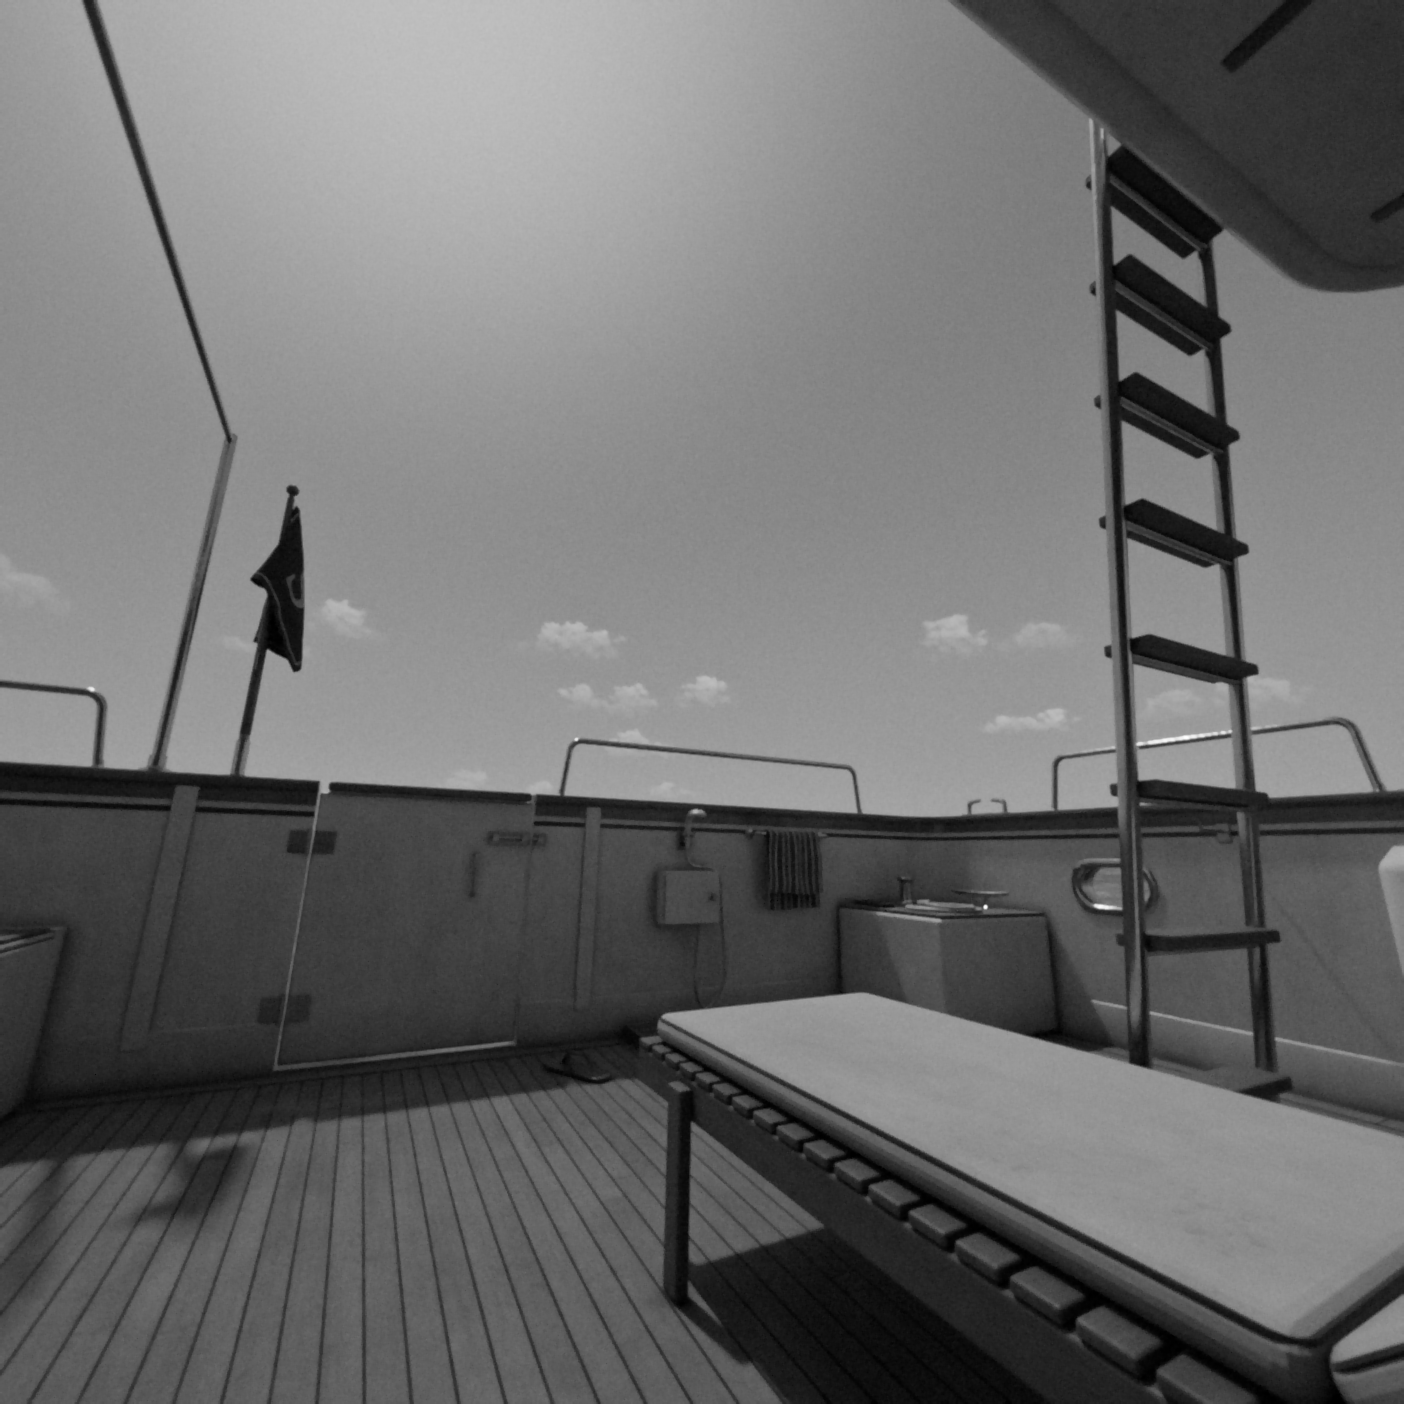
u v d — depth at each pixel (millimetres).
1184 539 1350
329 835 2116
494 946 2273
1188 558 1433
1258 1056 1283
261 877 2013
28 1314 924
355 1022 2043
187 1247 1086
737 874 2766
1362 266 1582
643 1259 1079
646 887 2570
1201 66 1194
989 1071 931
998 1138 705
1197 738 2353
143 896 1877
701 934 2633
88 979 1788
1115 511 1258
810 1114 833
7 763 1794
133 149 1319
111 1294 969
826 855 2996
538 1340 895
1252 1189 605
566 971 2365
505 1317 938
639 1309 960
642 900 2552
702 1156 1454
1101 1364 482
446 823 2288
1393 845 1819
